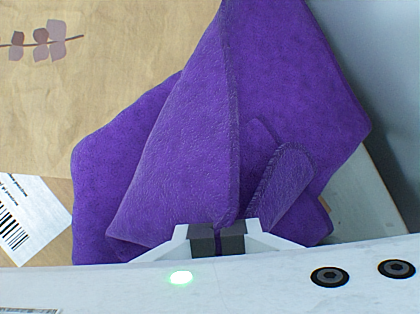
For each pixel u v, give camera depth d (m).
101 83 0.209
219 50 0.177
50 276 0.088
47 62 0.205
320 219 0.208
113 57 0.208
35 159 0.209
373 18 0.176
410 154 0.222
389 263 0.076
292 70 0.219
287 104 0.219
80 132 0.210
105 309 0.073
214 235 0.137
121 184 0.202
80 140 0.210
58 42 0.204
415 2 0.141
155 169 0.173
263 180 0.164
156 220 0.166
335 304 0.066
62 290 0.081
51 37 0.204
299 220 0.205
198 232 0.131
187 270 0.086
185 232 0.132
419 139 0.202
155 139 0.183
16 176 0.212
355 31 0.199
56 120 0.208
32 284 0.084
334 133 0.219
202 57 0.183
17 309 0.073
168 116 0.185
